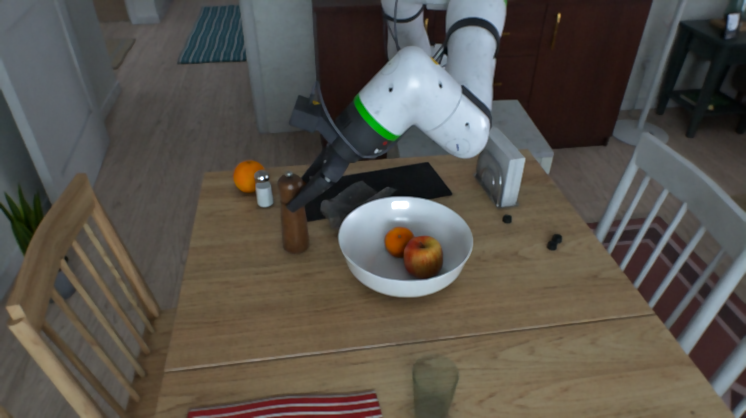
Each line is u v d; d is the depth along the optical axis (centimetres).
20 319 79.2
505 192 117.5
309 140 299.4
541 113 274.6
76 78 258.1
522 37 248.7
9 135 215.0
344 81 248.1
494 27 104.6
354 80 248.5
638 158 124.9
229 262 104.8
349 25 233.2
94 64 312.3
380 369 84.5
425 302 96.4
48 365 84.3
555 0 239.4
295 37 277.3
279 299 96.7
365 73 247.3
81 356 177.7
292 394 80.7
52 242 93.8
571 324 92.8
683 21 298.7
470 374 83.8
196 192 256.7
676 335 186.0
